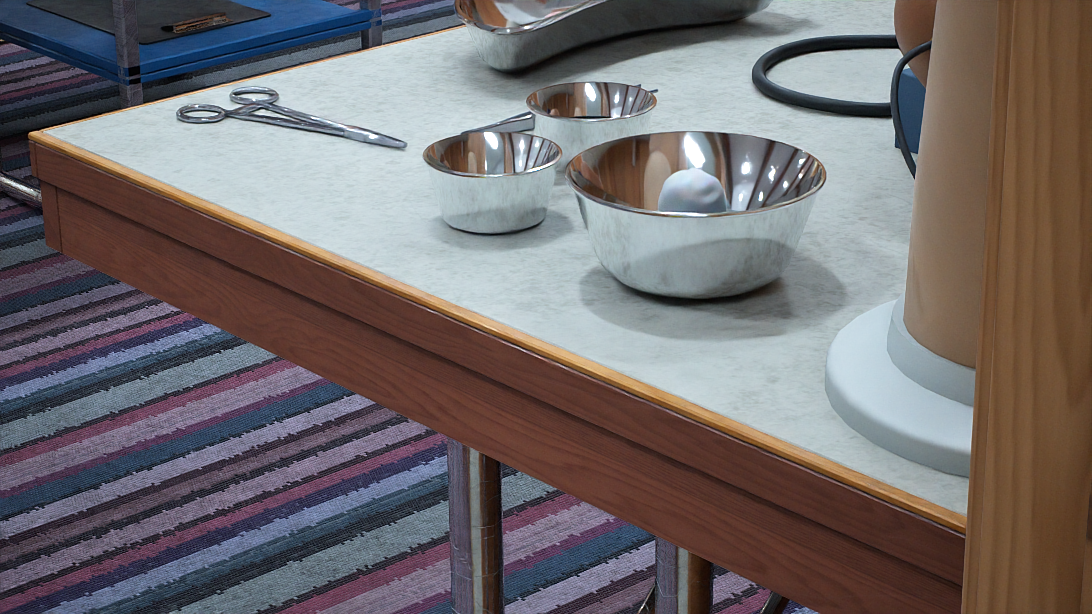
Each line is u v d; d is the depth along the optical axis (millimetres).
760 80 1407
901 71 1208
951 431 944
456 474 1230
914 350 978
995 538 724
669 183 1117
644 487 1039
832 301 1108
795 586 984
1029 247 685
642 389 1020
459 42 1516
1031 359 696
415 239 1190
